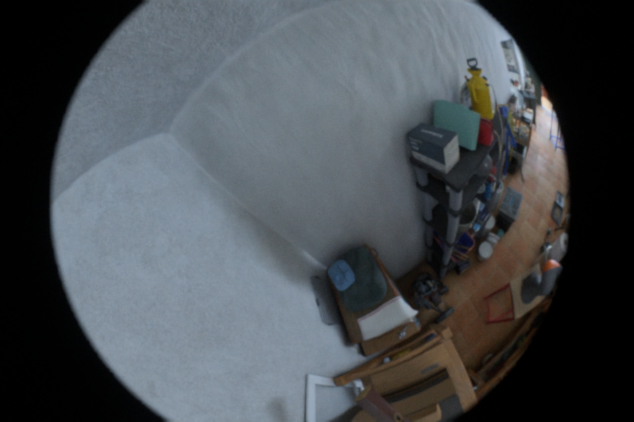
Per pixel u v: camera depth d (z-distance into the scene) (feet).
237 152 2.258
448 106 1.901
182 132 1.829
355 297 2.590
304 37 1.500
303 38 1.508
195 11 0.314
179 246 1.214
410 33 1.420
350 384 1.323
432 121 2.580
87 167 0.347
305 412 0.644
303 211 3.104
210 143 2.065
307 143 2.435
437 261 5.498
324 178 2.823
